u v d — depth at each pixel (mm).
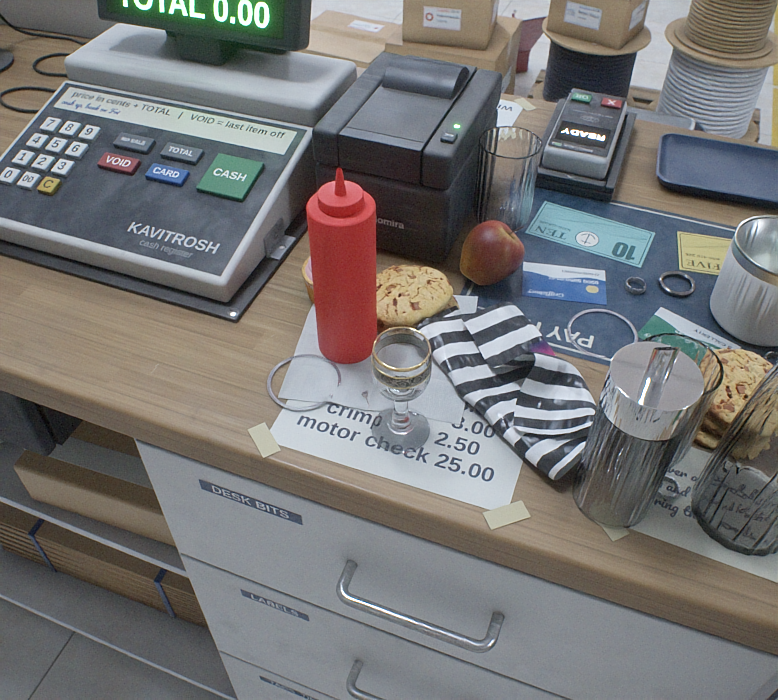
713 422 620
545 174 885
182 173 807
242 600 869
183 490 728
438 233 765
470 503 596
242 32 836
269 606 850
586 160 869
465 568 629
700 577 551
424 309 706
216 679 1280
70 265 793
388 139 720
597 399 671
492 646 642
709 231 843
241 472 655
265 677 1040
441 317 703
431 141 719
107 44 931
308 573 750
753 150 939
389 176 739
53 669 1406
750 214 867
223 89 850
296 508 666
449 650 752
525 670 721
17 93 1074
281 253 803
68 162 832
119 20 883
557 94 2551
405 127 736
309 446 635
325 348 693
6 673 1399
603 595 576
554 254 813
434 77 782
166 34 950
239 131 841
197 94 866
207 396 674
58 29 1209
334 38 2640
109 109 882
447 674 796
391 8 3577
